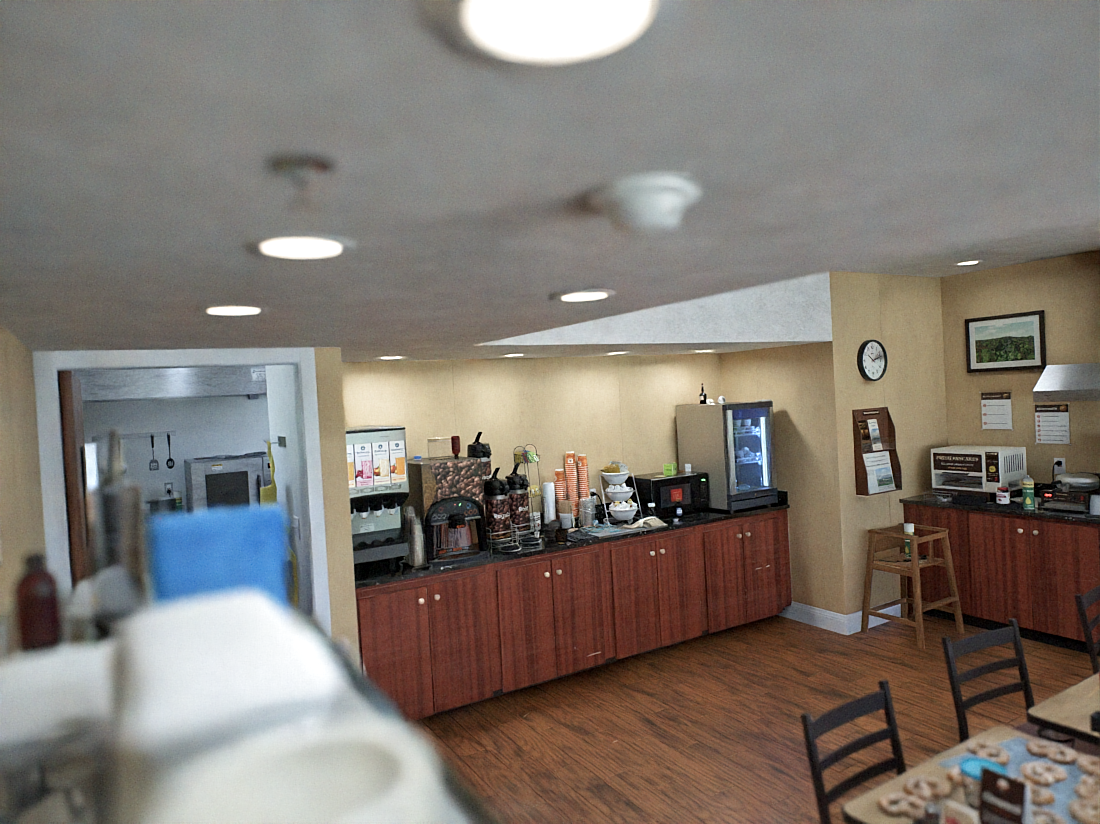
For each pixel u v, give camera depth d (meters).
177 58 0.560
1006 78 0.686
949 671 2.679
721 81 0.657
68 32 0.514
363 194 0.948
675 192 0.966
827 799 2.121
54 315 1.866
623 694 4.373
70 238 1.091
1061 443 5.164
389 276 1.567
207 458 6.545
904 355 5.588
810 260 1.661
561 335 3.980
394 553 3.935
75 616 1.128
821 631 5.280
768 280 1.947
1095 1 0.550
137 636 0.583
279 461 4.150
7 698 0.683
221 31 0.524
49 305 1.703
